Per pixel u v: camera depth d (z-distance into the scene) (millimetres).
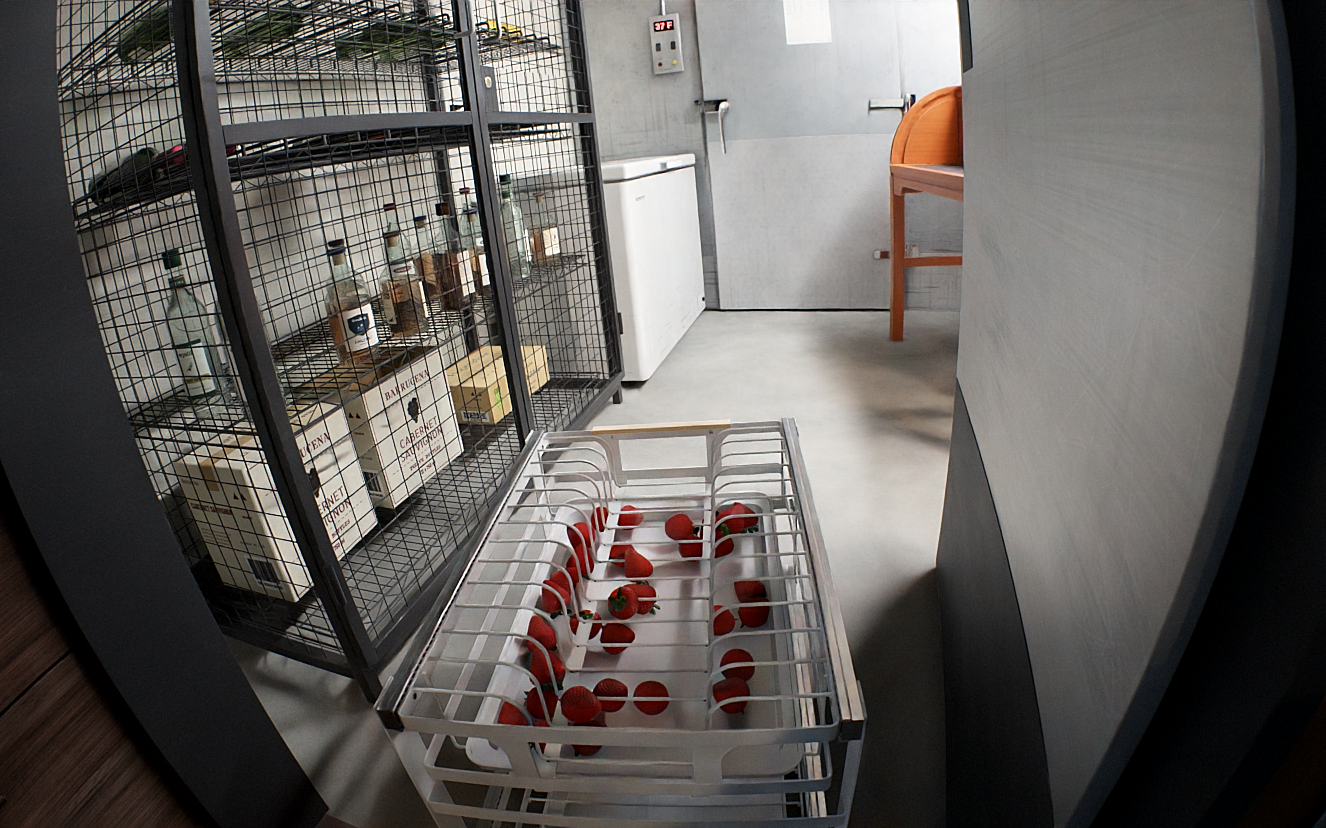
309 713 1076
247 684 754
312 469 1267
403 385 1567
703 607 778
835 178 3021
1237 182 199
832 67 2807
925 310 3181
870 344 2753
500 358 2187
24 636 468
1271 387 207
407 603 1192
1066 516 460
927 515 1519
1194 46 212
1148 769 296
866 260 3139
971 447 952
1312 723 191
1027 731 477
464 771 545
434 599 1292
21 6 361
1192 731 256
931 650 1108
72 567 519
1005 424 716
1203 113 219
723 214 3250
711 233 3353
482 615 1343
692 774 552
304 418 1295
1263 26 151
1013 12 552
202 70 674
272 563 1167
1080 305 441
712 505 882
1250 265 197
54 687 494
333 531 1325
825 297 3276
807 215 3134
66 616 525
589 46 3109
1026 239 608
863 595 1283
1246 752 197
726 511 927
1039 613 507
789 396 2303
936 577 1300
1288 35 157
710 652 608
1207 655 259
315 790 851
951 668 942
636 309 2368
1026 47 526
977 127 849
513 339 1570
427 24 1323
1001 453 732
